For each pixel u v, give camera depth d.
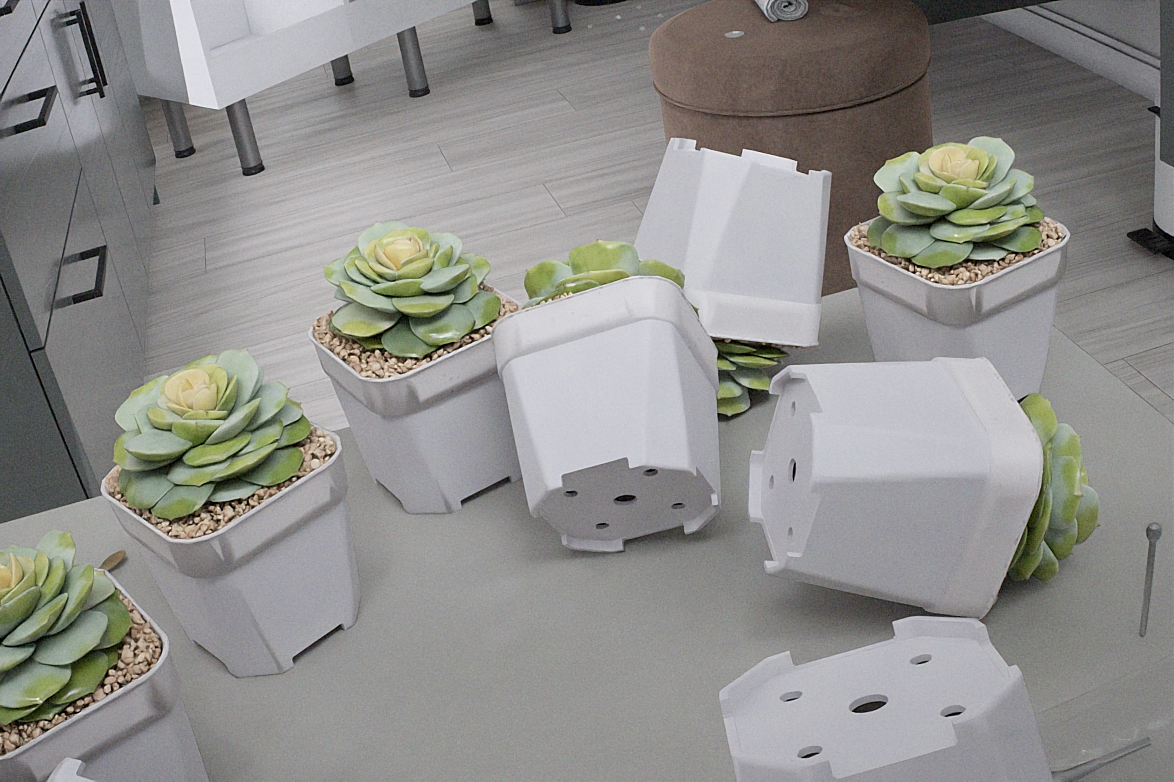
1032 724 0.244
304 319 2.422
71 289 1.691
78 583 0.356
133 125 2.767
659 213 0.540
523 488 0.531
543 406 0.456
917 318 0.501
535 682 0.435
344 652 0.461
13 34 1.673
